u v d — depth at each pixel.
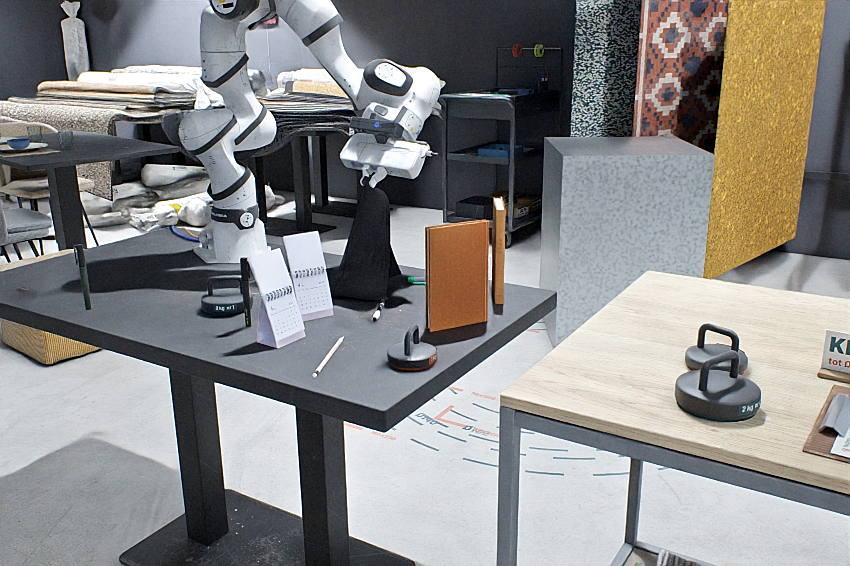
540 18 5.352
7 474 2.522
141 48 7.456
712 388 1.061
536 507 2.320
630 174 3.164
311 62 6.455
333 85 5.798
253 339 1.549
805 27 4.146
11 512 2.322
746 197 4.031
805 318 1.403
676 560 1.614
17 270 2.018
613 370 1.197
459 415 2.878
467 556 2.107
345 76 1.904
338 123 4.918
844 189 4.653
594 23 4.091
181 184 6.125
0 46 7.254
